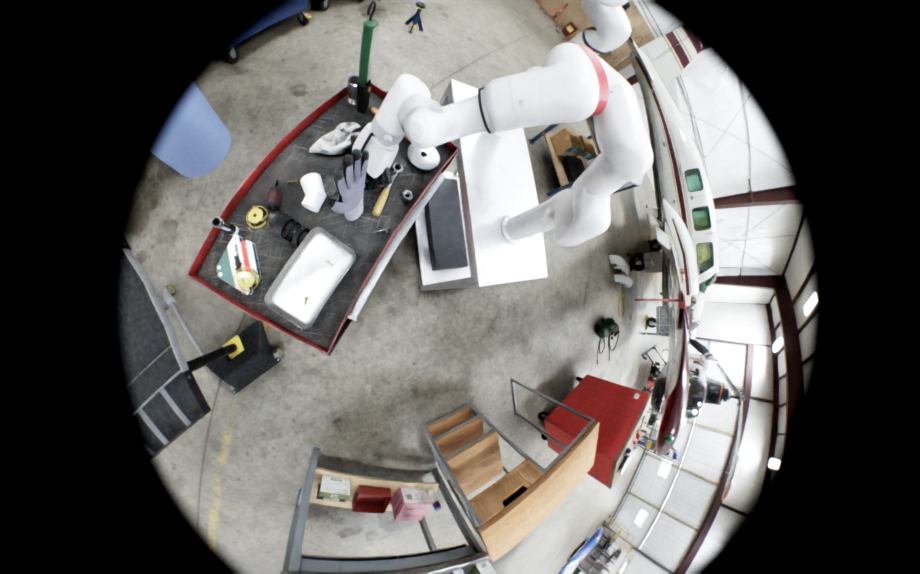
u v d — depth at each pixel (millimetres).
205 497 544
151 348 241
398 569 543
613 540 5322
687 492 5538
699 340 8919
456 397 1638
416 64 1263
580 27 2747
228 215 303
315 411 1078
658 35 1894
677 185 2795
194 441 591
